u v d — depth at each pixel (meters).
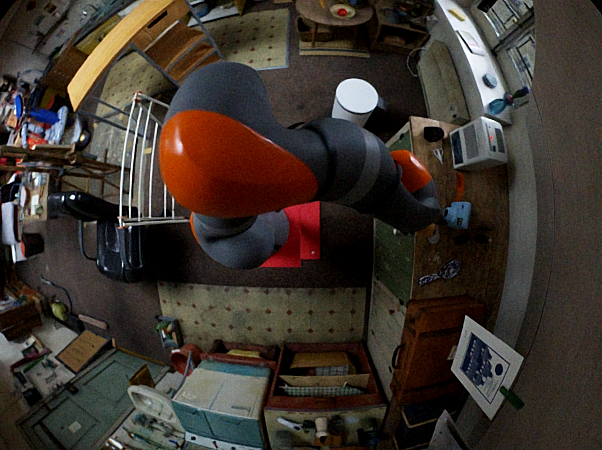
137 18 0.682
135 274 1.289
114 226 1.301
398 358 0.920
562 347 0.213
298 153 0.238
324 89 1.646
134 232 1.279
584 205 0.197
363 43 1.574
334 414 0.964
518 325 0.718
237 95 0.199
